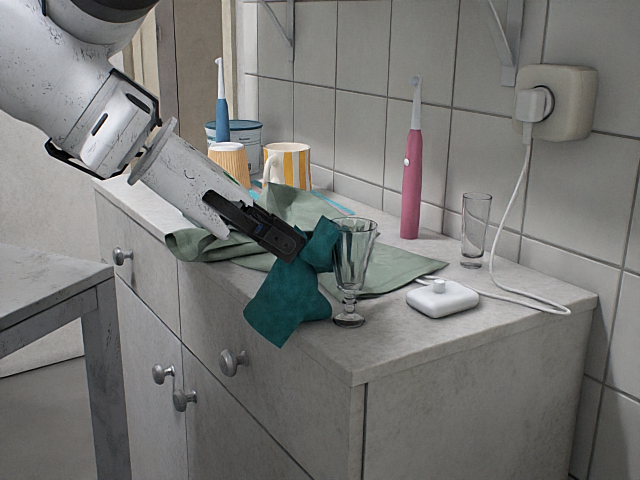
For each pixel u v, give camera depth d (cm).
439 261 90.6
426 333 70.3
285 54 134.1
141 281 117.4
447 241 99.5
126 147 54.0
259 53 143.0
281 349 75.1
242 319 82.9
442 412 71.9
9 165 211.1
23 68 54.5
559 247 85.0
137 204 116.6
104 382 95.7
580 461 87.5
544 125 78.6
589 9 76.2
